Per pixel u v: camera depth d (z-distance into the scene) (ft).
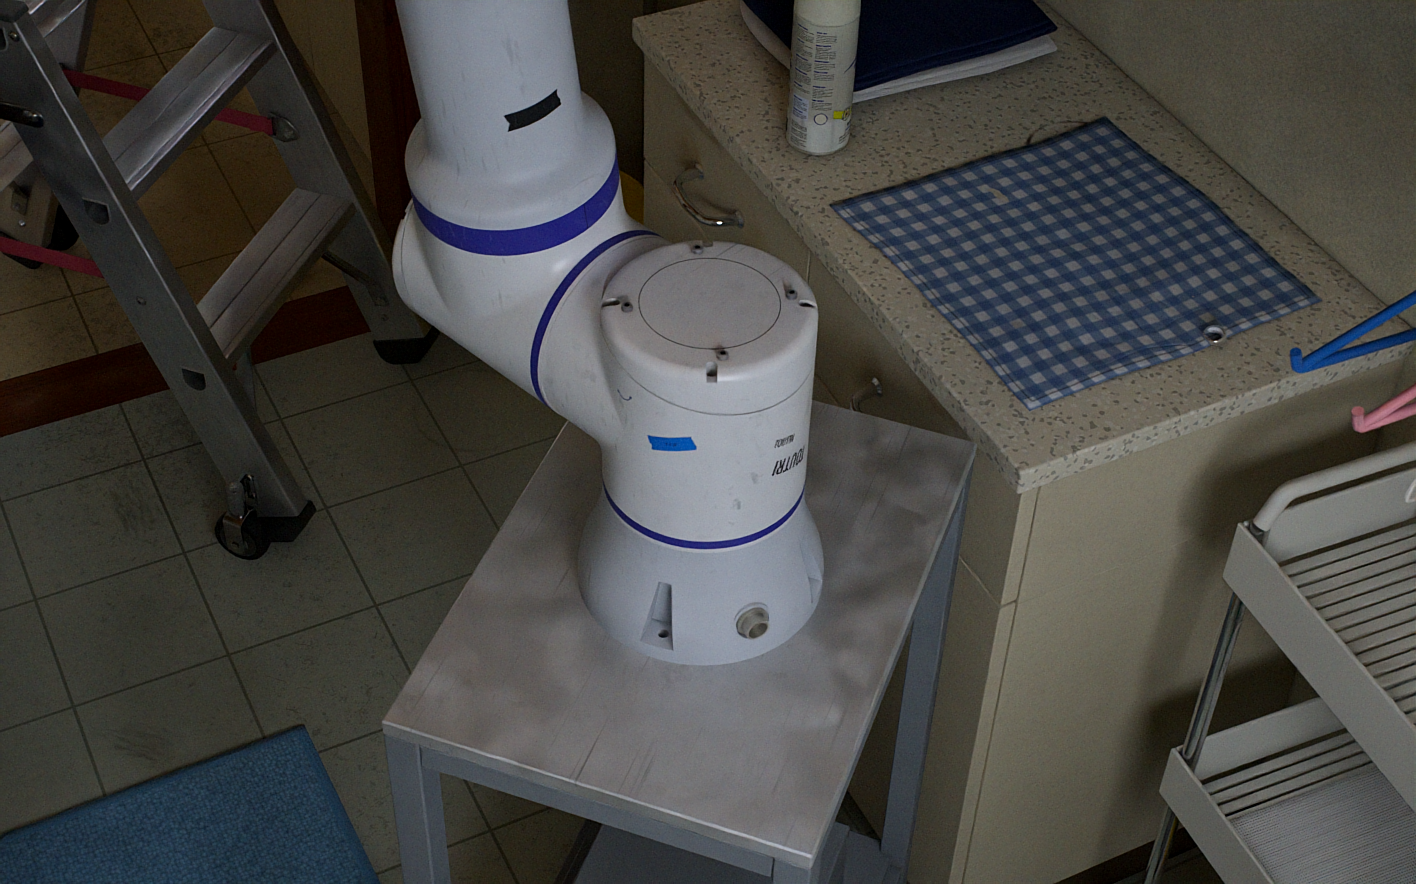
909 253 6.536
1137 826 7.711
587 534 5.371
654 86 7.589
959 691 6.750
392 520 9.271
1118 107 7.169
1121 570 6.467
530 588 5.429
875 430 5.910
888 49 7.145
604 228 5.024
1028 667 6.590
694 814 4.921
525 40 4.560
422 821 5.339
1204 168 6.923
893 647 5.320
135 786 8.141
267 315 8.831
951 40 7.197
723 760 5.040
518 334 5.043
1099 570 6.407
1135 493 6.216
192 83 8.654
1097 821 7.530
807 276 6.863
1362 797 6.706
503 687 5.185
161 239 10.676
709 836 4.934
